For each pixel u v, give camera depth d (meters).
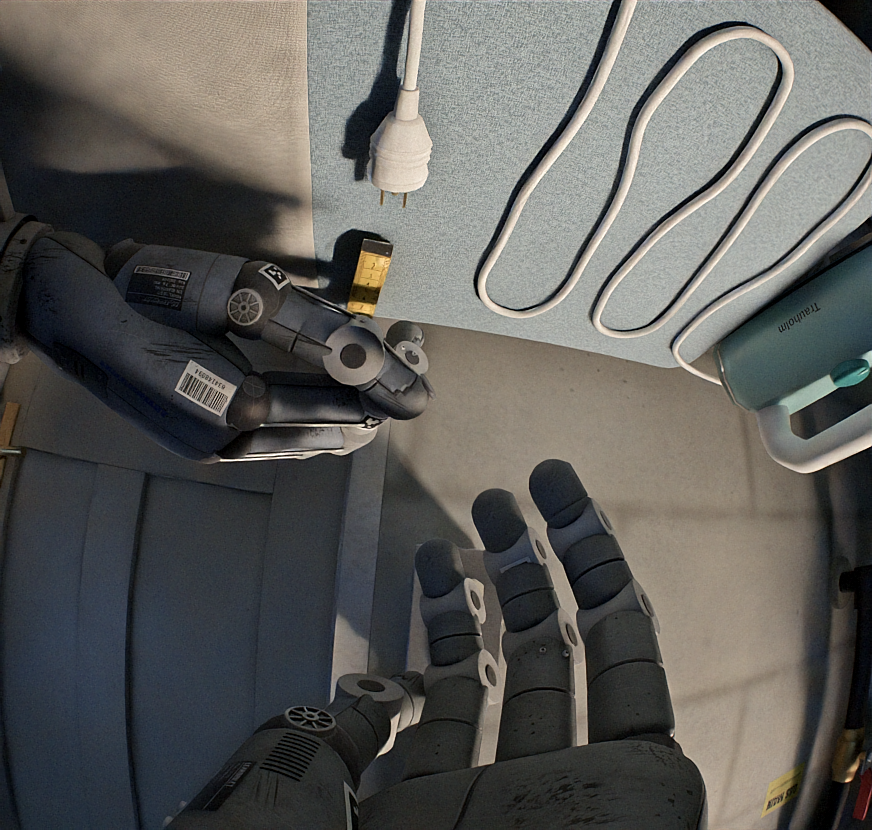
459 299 0.341
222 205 0.241
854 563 0.422
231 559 0.536
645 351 0.380
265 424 0.209
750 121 0.140
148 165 0.202
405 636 0.336
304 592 0.525
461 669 0.174
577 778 0.070
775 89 0.115
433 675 0.179
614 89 0.151
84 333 0.163
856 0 0.251
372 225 0.268
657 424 0.431
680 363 0.379
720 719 0.335
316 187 0.236
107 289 0.163
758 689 0.349
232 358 0.192
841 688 0.356
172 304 0.171
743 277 0.255
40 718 0.390
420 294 0.339
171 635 0.488
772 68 0.106
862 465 0.483
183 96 0.160
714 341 0.343
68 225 0.236
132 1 0.096
